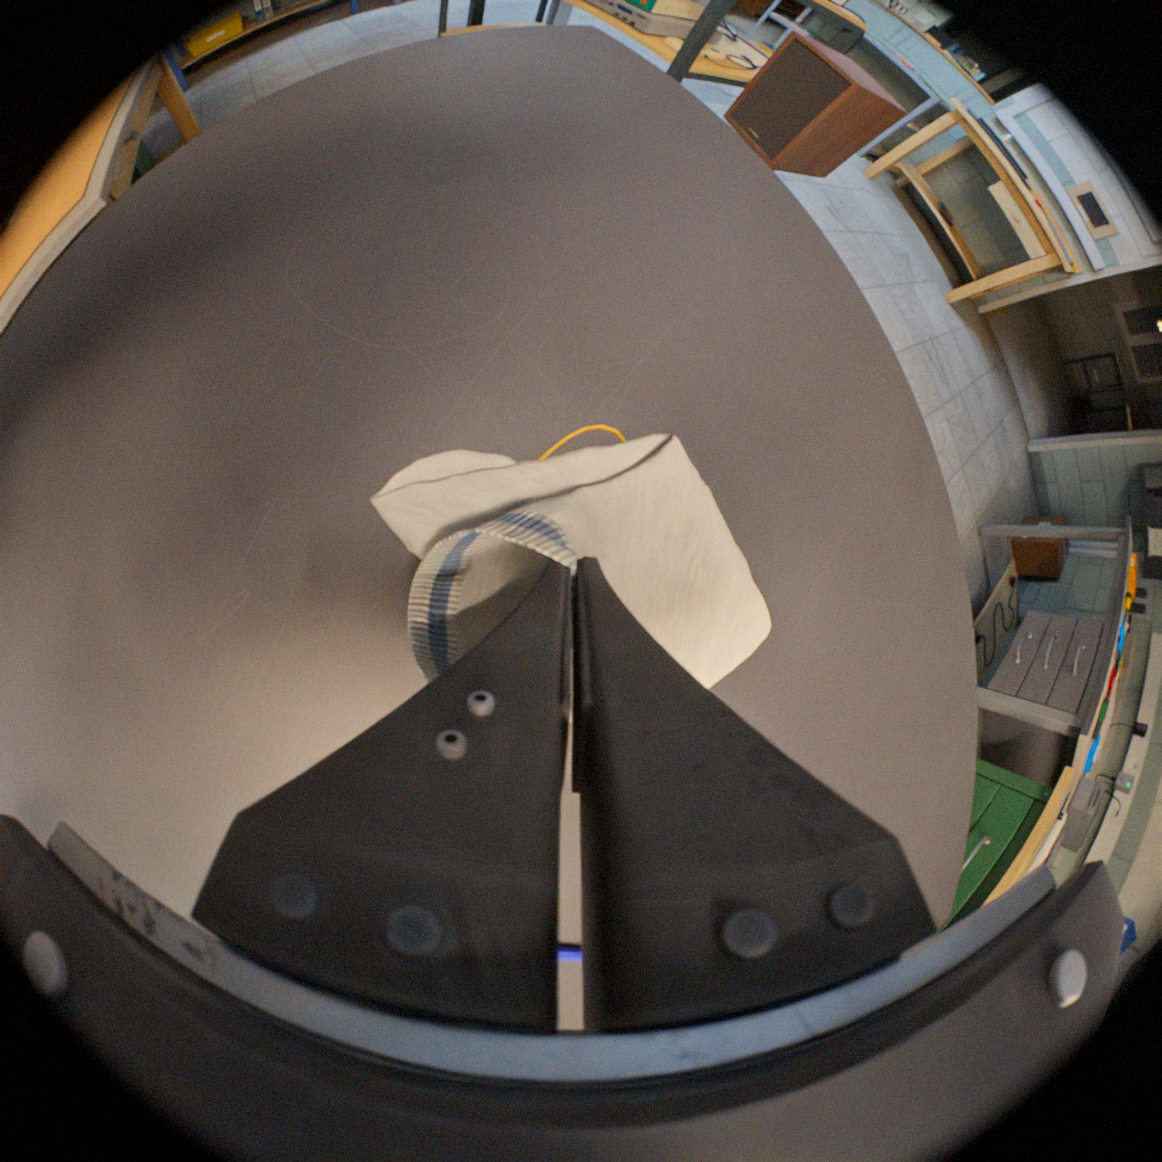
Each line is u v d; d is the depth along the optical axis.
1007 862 0.408
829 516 0.189
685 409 0.167
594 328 0.155
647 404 0.163
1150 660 0.518
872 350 0.192
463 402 0.147
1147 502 0.634
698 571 0.161
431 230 0.135
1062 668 0.624
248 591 0.133
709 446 0.171
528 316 0.149
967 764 0.263
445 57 0.110
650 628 0.166
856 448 0.191
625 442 0.159
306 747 0.143
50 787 0.090
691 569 0.161
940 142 0.788
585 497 0.138
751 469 0.176
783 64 0.281
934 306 1.348
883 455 0.197
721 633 0.171
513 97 0.129
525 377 0.151
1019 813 0.467
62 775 0.096
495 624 0.145
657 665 0.057
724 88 0.994
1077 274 0.613
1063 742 0.543
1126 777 0.388
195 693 0.128
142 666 0.119
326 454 0.137
